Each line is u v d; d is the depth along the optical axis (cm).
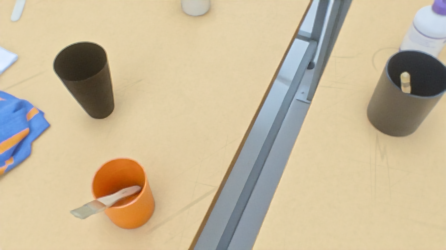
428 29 60.1
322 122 61.8
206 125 78.4
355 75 66.8
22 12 96.6
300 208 54.3
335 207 54.3
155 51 89.2
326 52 151.6
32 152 75.6
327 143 59.8
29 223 68.1
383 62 68.3
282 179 56.7
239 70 86.0
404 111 54.7
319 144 59.7
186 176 72.5
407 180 56.4
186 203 69.7
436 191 55.4
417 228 52.6
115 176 66.9
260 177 155.8
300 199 55.0
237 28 92.8
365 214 53.7
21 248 65.8
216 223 146.1
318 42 171.4
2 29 93.5
